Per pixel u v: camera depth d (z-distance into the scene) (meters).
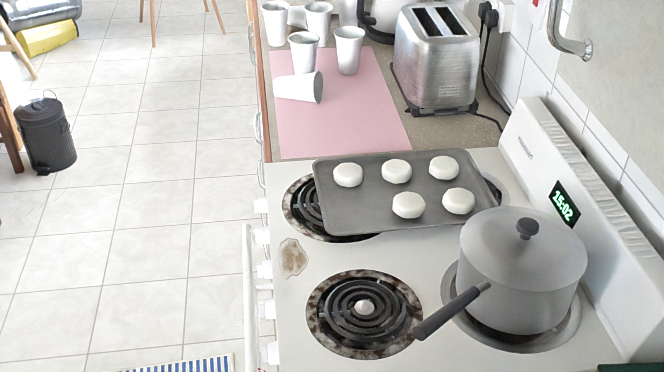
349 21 1.889
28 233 2.538
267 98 1.612
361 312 1.038
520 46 1.490
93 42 3.914
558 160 1.199
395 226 1.200
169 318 2.201
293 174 1.351
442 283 1.104
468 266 0.992
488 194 1.258
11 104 3.323
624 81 0.510
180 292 2.297
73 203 2.688
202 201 2.706
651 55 0.473
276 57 1.790
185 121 3.207
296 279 1.110
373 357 0.980
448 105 1.523
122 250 2.466
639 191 1.061
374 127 1.507
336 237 1.195
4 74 3.580
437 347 0.998
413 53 1.482
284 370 0.962
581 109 1.231
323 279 1.111
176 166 2.903
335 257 1.154
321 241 1.188
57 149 2.806
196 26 4.112
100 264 2.405
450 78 1.481
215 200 2.712
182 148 3.018
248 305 1.251
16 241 2.501
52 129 2.747
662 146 0.468
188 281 2.340
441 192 1.283
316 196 1.271
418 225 1.182
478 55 1.474
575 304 1.069
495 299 0.970
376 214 1.227
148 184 2.796
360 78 1.697
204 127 3.164
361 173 1.290
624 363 0.941
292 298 1.076
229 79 3.556
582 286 1.095
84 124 3.176
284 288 1.093
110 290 2.301
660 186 0.474
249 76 3.586
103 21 4.162
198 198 2.722
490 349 0.996
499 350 0.994
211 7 4.360
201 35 4.006
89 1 4.426
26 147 2.795
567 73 0.602
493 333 1.060
